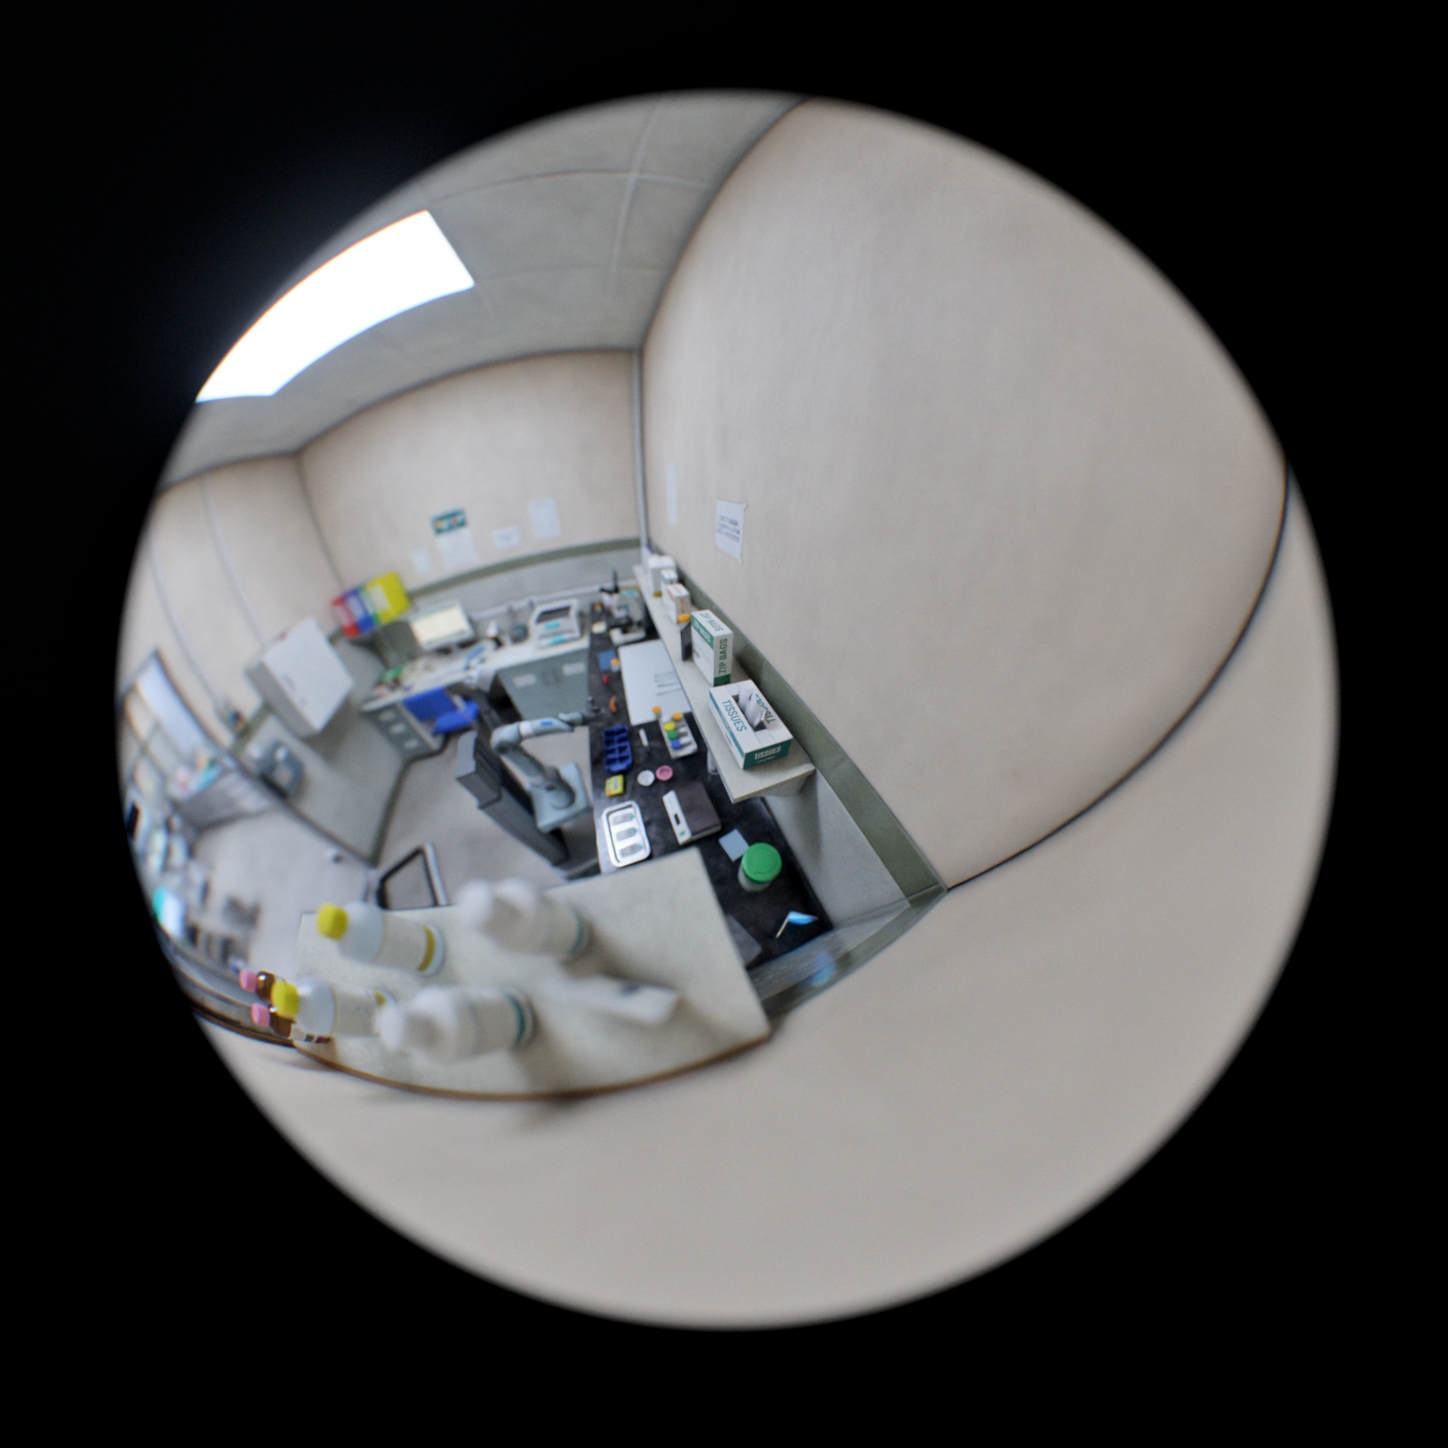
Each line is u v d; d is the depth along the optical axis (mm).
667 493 1261
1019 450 125
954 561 232
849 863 531
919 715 329
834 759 524
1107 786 123
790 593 542
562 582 2076
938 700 297
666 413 970
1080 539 112
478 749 810
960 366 122
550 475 1505
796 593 524
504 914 125
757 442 475
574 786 1246
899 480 253
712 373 522
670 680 1504
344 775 1035
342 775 1016
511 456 1288
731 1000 183
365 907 112
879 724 403
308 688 706
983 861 253
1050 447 99
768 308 262
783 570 542
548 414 1207
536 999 159
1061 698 161
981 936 134
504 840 1522
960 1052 52
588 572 2120
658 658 1661
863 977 209
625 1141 54
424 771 1789
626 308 650
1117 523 78
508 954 124
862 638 397
